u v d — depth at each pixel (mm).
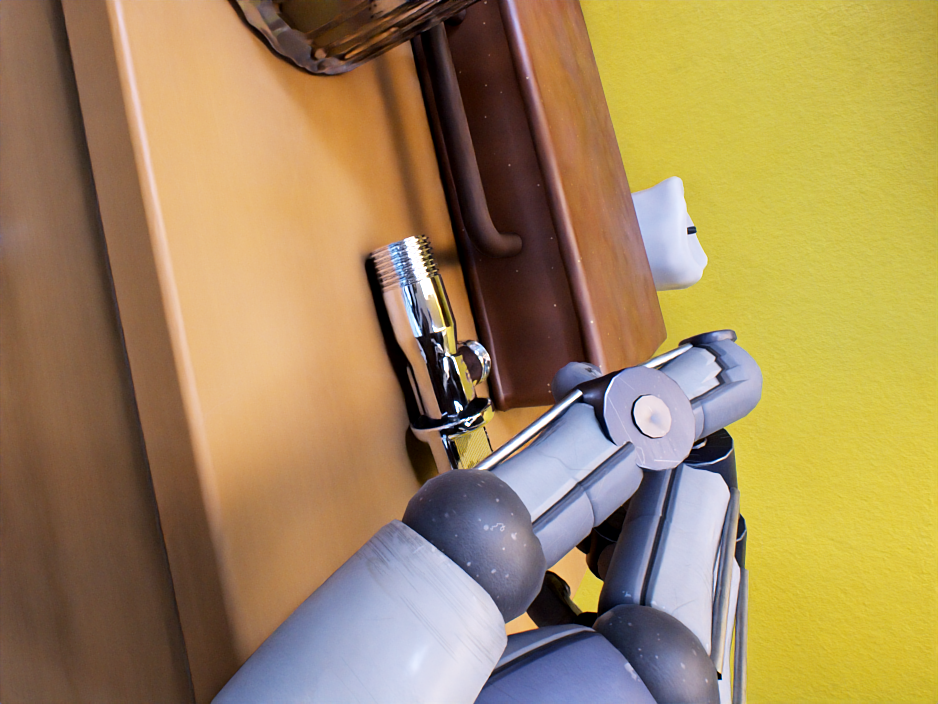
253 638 124
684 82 455
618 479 89
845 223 405
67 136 157
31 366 174
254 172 159
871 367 401
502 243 214
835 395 413
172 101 141
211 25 158
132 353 136
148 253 130
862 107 397
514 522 82
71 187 157
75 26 142
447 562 77
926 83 379
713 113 446
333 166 190
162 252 129
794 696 436
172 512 131
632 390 95
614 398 94
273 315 152
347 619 73
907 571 396
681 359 106
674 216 356
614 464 89
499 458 94
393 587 75
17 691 191
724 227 446
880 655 406
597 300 228
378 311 191
